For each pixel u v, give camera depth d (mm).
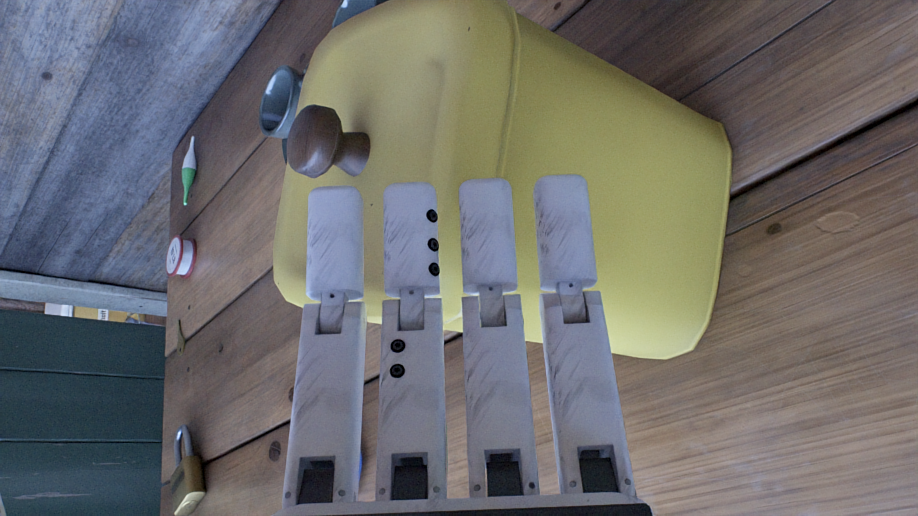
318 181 292
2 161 1017
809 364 284
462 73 224
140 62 879
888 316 265
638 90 287
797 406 285
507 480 147
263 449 643
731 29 339
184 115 979
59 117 944
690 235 306
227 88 889
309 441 152
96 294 1413
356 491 153
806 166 299
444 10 239
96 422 1295
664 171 292
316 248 176
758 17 329
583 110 258
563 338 164
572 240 174
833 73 297
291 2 774
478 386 158
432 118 235
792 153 305
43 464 1184
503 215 177
